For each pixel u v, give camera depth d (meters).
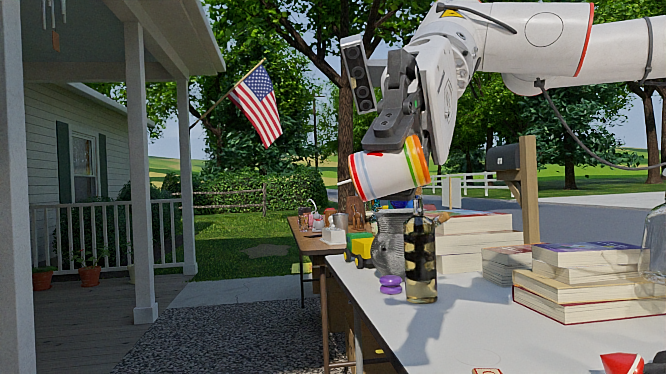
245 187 16.224
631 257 0.772
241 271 4.932
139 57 3.174
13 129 1.579
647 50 0.501
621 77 0.531
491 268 1.043
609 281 0.760
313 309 3.334
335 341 2.642
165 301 3.766
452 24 0.450
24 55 4.417
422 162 0.306
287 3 13.193
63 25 3.678
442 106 0.368
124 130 8.787
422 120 0.375
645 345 0.630
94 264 4.530
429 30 0.443
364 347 2.059
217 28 8.556
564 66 0.459
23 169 1.631
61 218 5.449
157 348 2.654
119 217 5.542
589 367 0.567
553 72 0.473
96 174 7.310
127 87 3.160
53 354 2.629
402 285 1.051
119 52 4.453
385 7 11.500
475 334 0.704
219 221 12.375
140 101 3.173
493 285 1.013
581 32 0.435
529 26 0.453
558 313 0.745
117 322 3.219
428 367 0.588
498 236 1.177
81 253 4.761
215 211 16.118
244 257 5.926
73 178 6.410
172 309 3.505
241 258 5.854
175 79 4.886
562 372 0.556
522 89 0.584
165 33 3.810
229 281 4.455
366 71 0.484
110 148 7.984
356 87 0.496
